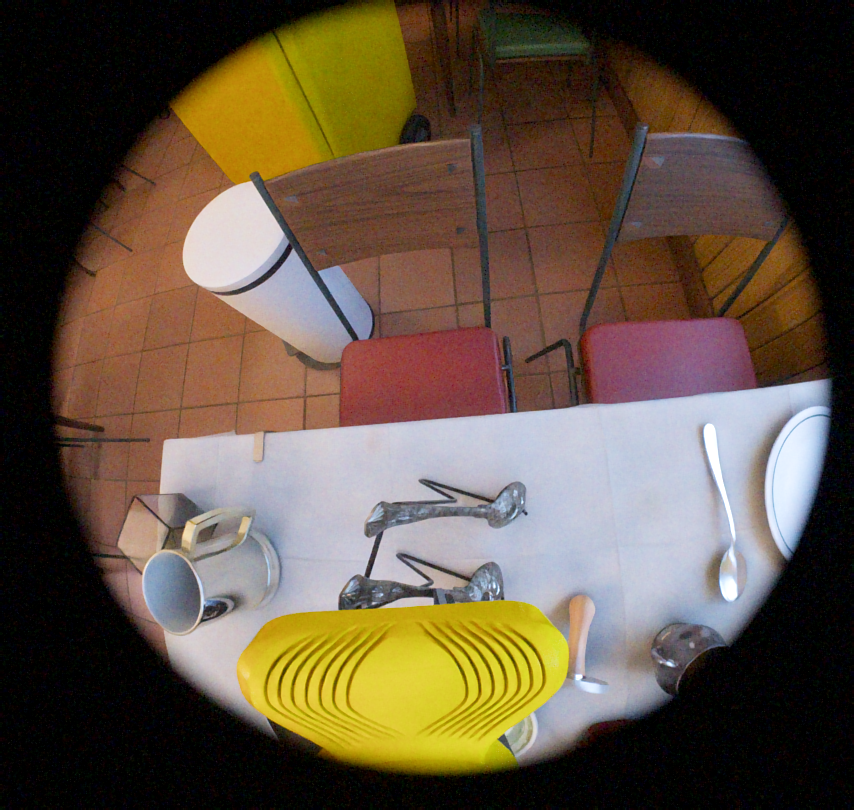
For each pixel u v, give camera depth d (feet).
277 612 1.254
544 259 4.158
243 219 2.436
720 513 1.116
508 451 1.285
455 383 2.369
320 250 1.968
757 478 1.120
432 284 4.292
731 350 2.142
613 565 1.134
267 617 1.254
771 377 2.604
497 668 0.260
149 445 4.351
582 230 4.185
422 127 4.387
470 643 0.275
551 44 3.157
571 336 3.874
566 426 1.276
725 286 3.097
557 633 0.284
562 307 3.974
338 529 1.303
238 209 2.476
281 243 2.381
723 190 1.537
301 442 1.413
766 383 2.674
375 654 0.257
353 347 2.551
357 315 3.769
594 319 3.883
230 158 4.206
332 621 0.289
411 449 1.339
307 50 2.506
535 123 4.739
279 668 0.241
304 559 1.293
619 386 2.203
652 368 2.198
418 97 5.225
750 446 1.152
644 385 2.180
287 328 3.135
